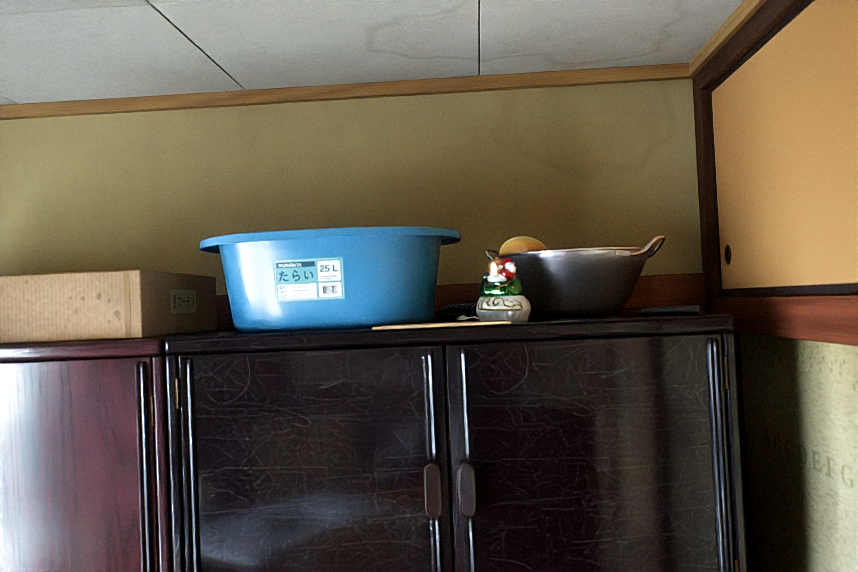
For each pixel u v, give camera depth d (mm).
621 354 1393
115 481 1445
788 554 1637
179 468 1437
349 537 1416
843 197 1246
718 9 1596
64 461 1452
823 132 1306
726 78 1781
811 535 1515
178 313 1666
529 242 1638
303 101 2029
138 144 2063
